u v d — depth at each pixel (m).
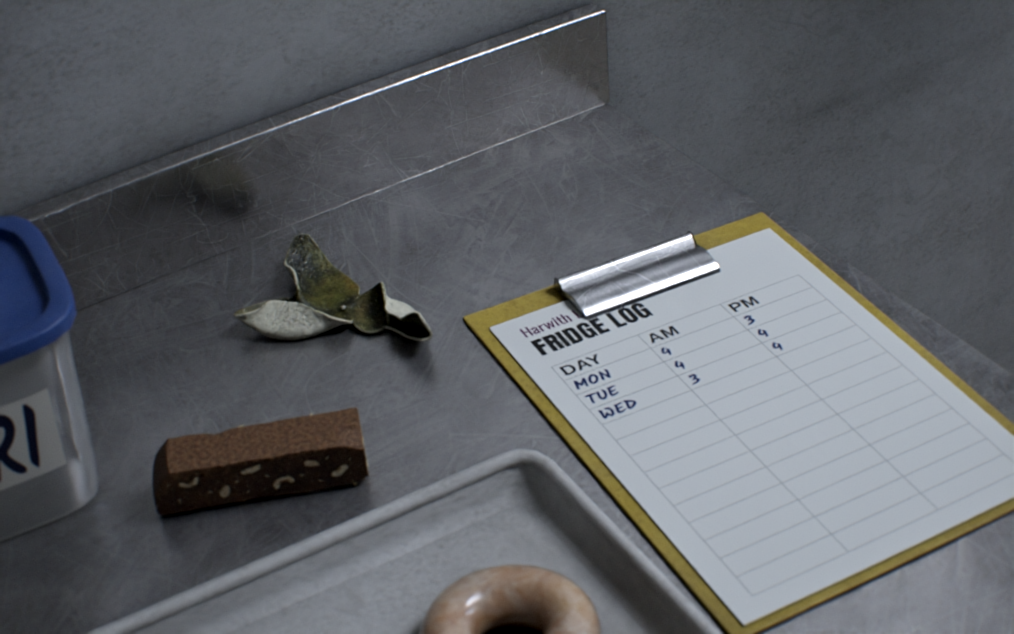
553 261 1.082
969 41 1.488
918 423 0.916
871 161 1.490
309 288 1.068
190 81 1.062
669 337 0.999
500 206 1.141
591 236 1.103
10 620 0.844
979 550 0.837
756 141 1.390
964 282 1.670
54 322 0.832
